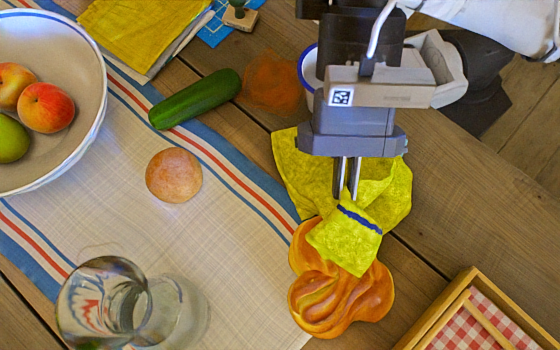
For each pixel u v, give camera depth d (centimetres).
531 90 154.5
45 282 60.1
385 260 60.5
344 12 41.6
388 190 59.5
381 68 37.4
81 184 64.8
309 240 53.7
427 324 51.9
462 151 65.6
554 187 142.8
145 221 62.8
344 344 57.1
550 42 41.2
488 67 121.6
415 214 62.6
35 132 66.5
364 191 54.4
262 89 69.6
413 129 66.9
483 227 61.8
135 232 62.3
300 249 56.8
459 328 55.0
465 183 64.0
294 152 65.0
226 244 61.5
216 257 60.9
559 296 58.6
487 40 119.5
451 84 117.5
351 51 42.3
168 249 61.4
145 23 72.5
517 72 157.0
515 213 62.4
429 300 58.7
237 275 60.1
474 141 66.1
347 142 47.5
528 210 62.5
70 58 67.9
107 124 67.9
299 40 72.5
